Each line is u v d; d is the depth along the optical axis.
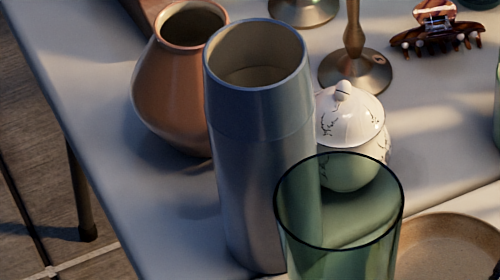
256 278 1.423
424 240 1.408
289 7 1.623
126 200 1.487
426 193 1.451
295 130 1.251
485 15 1.601
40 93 2.652
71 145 1.574
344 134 1.389
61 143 2.568
